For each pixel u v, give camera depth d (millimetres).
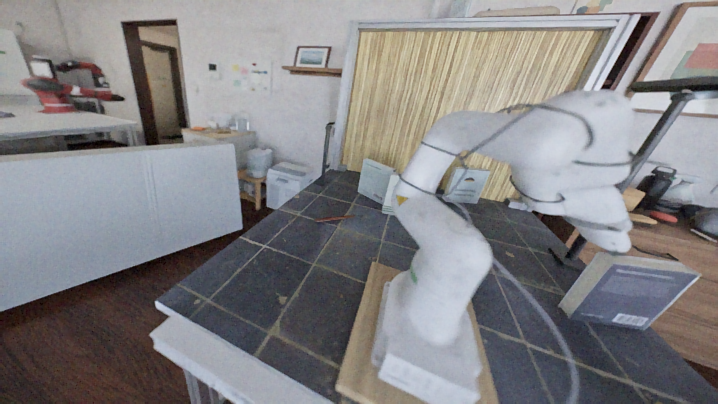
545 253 525
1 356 648
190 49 1770
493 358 293
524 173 293
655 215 774
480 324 337
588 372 287
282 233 506
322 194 720
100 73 1859
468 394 212
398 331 257
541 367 288
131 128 1587
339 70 1244
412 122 825
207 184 1120
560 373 283
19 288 743
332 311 336
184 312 314
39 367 632
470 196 751
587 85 595
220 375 251
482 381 257
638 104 898
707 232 707
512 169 319
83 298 835
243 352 274
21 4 2108
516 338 322
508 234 591
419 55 750
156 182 980
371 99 853
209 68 1716
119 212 902
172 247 1030
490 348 305
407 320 269
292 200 662
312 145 1592
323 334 302
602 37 581
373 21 733
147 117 2370
